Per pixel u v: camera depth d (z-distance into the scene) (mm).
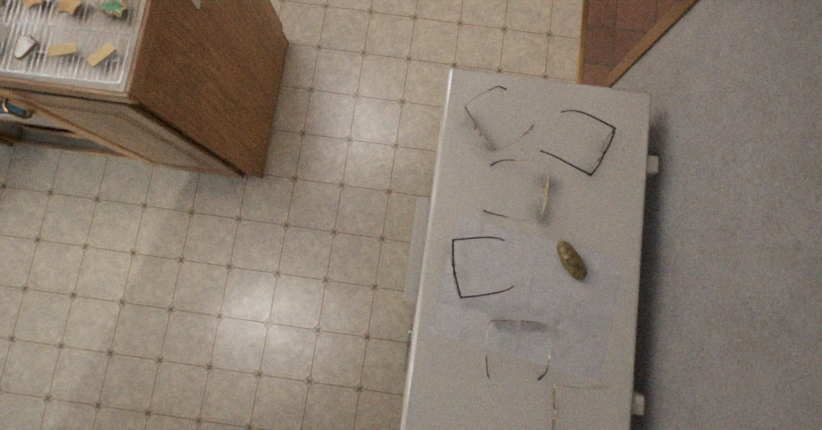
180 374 1742
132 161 1869
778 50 735
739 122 805
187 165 1628
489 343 927
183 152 1430
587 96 1008
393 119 1900
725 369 756
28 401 1726
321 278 1799
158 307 1780
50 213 1835
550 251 956
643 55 1227
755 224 733
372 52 1946
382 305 1784
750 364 703
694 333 850
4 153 1873
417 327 933
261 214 1838
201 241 1820
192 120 1257
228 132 1489
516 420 905
